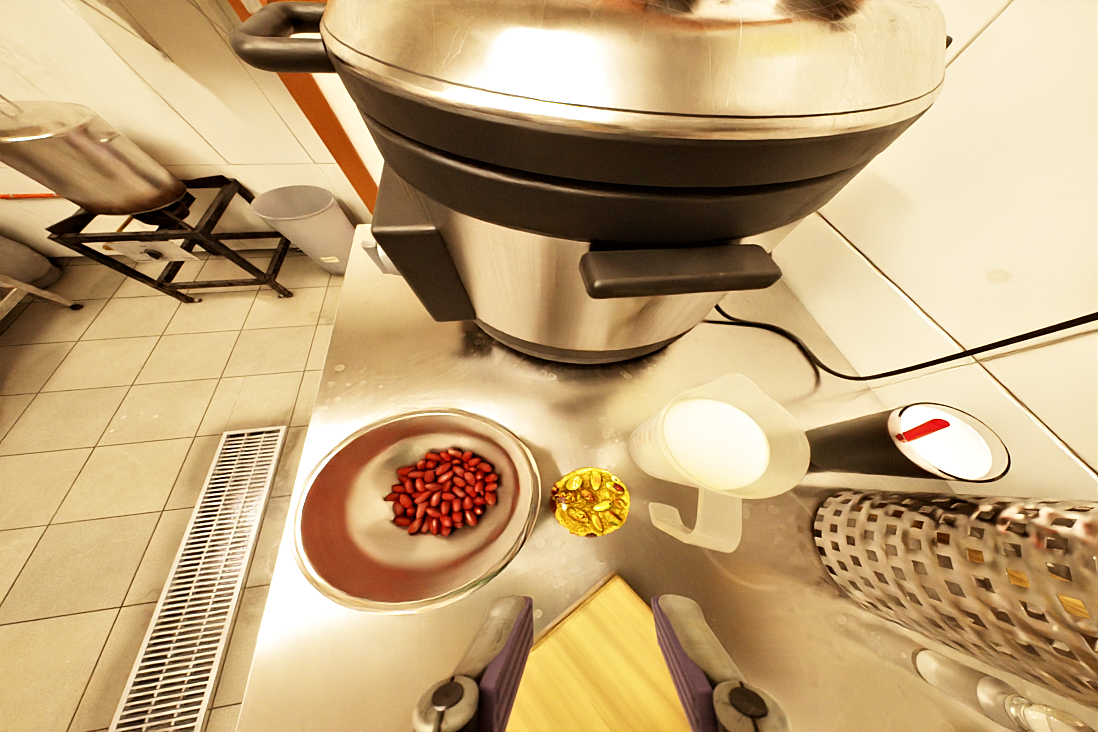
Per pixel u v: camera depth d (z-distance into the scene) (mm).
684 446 208
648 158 103
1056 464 226
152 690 718
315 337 1260
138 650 752
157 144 1045
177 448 1005
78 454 981
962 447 208
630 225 132
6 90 876
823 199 150
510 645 73
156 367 1154
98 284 1352
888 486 280
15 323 1226
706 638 72
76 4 747
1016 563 146
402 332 345
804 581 238
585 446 286
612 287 137
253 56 126
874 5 101
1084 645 124
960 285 260
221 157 1107
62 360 1152
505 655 69
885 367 324
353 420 288
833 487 277
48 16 759
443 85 100
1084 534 136
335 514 212
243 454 1059
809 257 387
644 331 246
